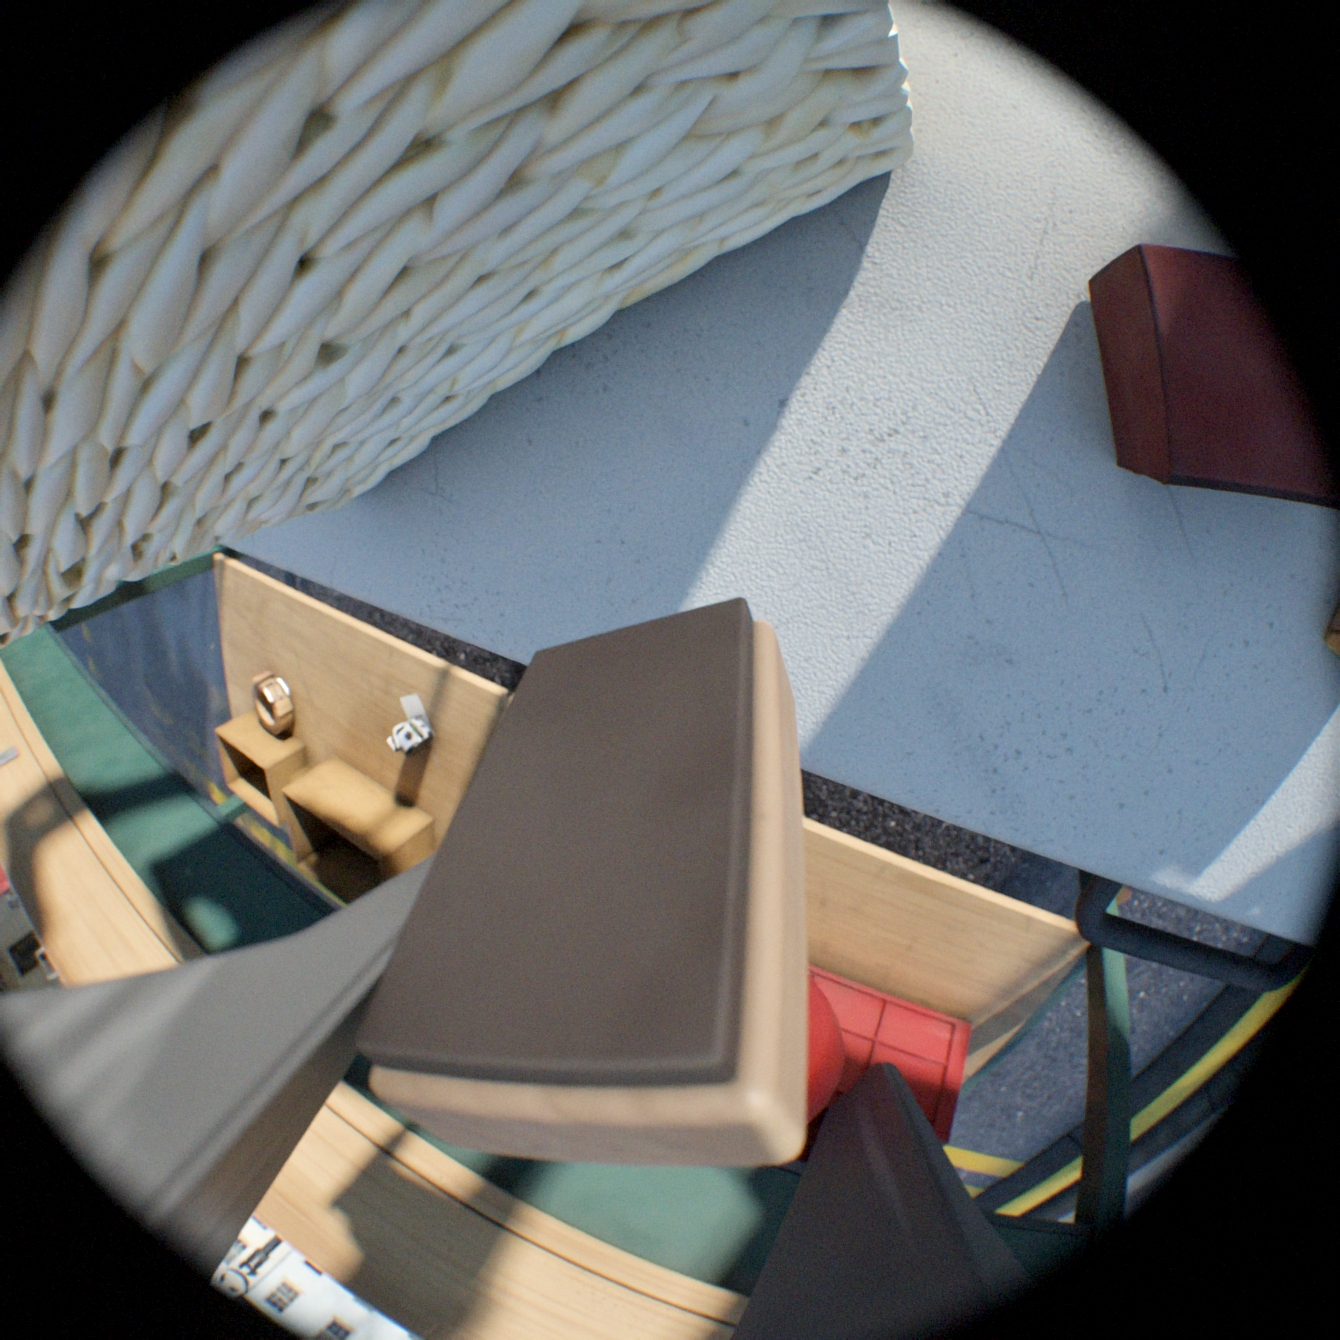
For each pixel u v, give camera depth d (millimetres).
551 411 204
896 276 143
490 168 76
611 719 66
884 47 65
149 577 1043
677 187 105
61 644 788
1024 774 175
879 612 181
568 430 204
